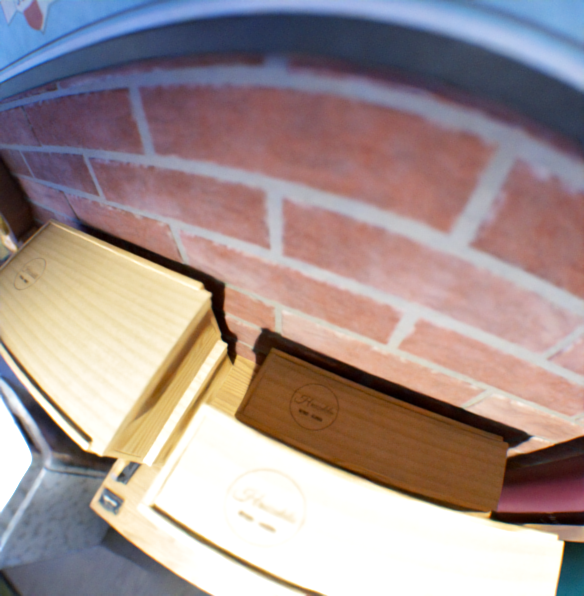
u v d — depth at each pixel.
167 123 0.178
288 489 0.185
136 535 0.649
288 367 0.368
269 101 0.140
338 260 0.215
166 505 0.170
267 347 0.408
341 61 0.091
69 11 0.105
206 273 0.323
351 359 0.324
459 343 0.221
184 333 0.267
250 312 0.349
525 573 0.123
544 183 0.101
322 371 0.361
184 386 0.331
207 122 0.166
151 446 0.295
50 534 0.754
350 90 0.119
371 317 0.251
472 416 0.309
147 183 0.243
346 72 0.110
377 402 0.340
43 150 0.283
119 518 0.674
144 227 0.307
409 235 0.171
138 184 0.250
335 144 0.146
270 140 0.160
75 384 0.222
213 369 0.370
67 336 0.252
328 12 0.076
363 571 0.145
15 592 0.773
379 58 0.084
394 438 0.311
